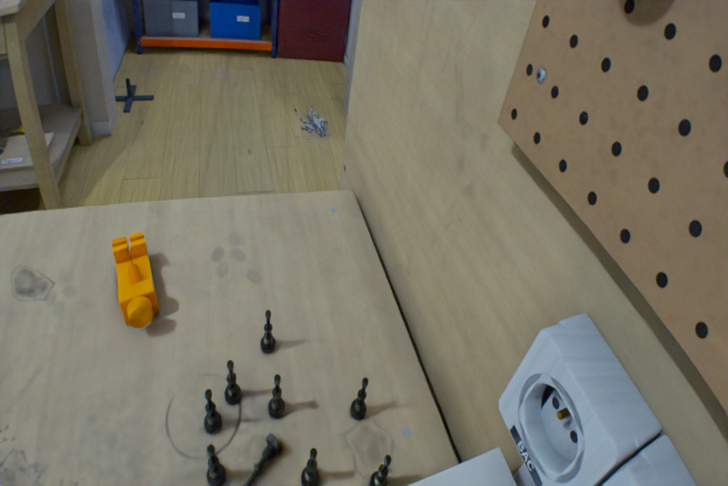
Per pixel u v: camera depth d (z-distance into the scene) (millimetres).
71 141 1659
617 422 180
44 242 405
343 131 2540
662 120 159
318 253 496
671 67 152
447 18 352
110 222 450
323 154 2304
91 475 275
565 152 213
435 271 402
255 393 358
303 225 525
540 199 262
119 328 364
